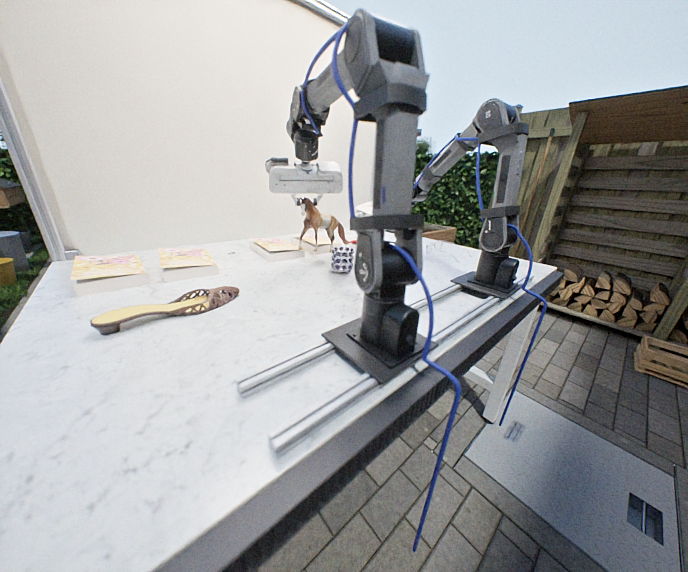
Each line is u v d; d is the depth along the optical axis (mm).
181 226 952
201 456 255
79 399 311
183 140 877
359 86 308
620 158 2112
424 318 537
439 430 1168
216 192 993
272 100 1021
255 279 694
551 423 1232
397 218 325
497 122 559
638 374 1597
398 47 305
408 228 342
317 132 579
